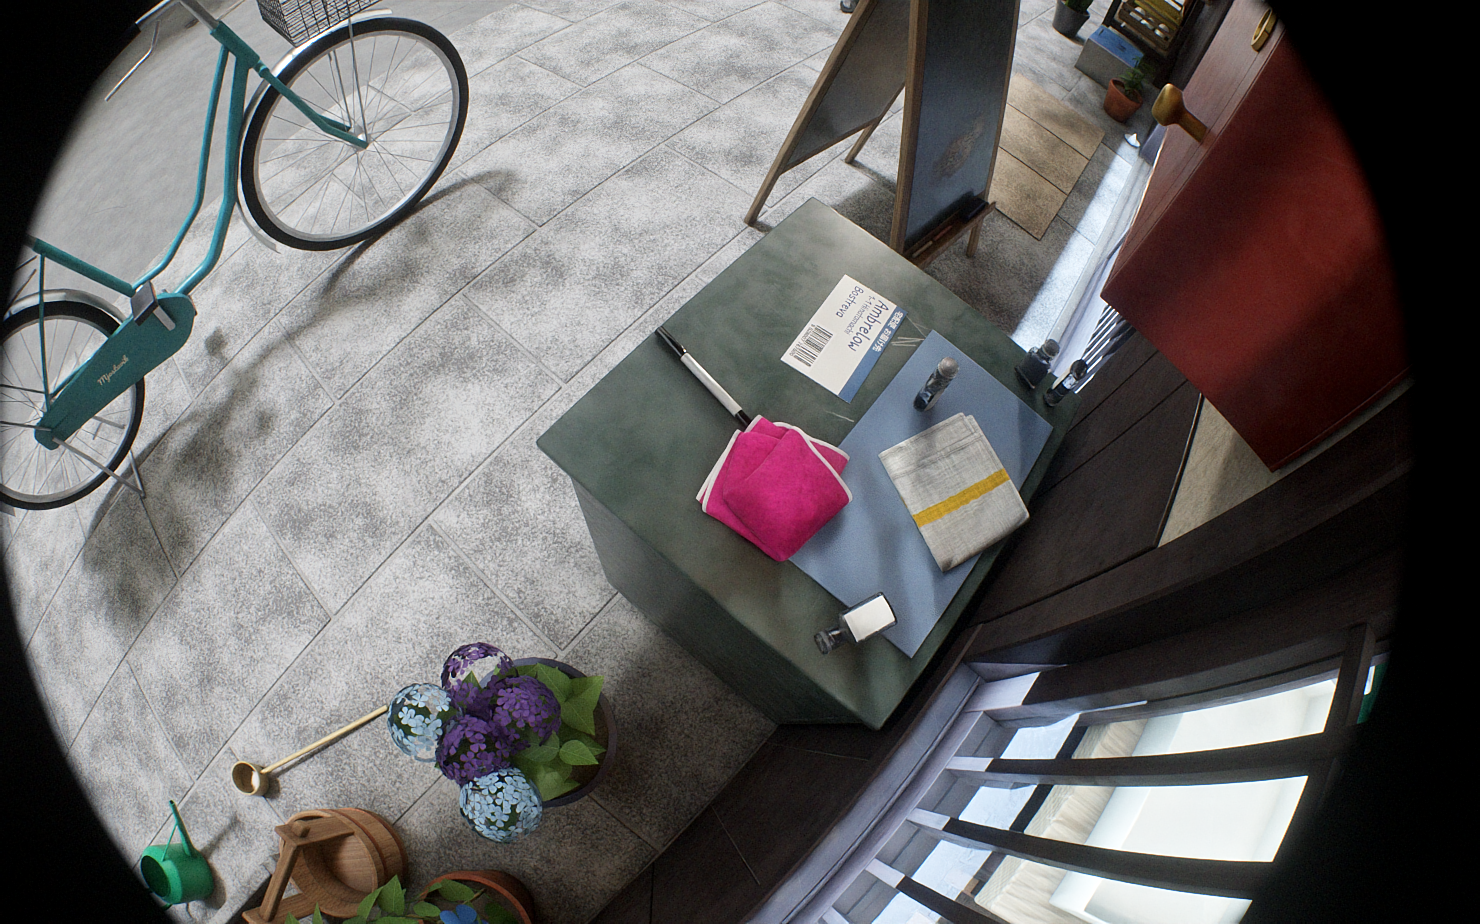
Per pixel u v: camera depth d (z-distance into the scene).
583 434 0.632
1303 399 0.190
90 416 0.983
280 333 1.424
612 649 1.193
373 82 1.880
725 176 1.705
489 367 1.417
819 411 0.659
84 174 1.776
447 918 0.595
